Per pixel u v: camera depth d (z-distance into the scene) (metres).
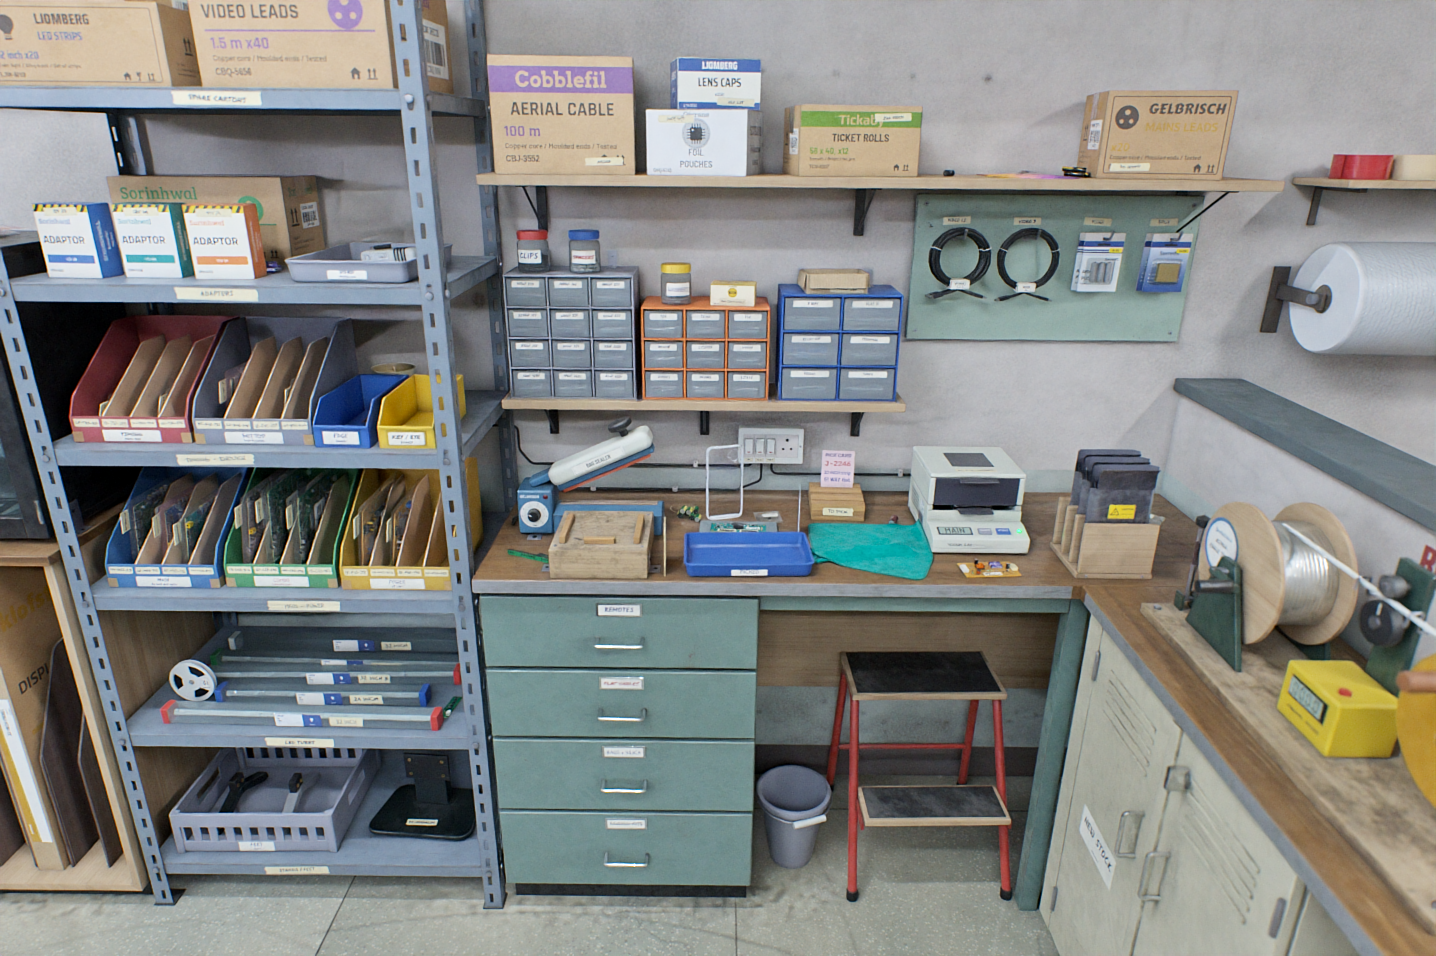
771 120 1.927
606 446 1.898
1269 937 1.172
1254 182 1.734
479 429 1.853
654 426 2.169
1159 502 2.156
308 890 2.122
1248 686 1.392
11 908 2.065
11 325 1.607
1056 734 1.908
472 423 1.869
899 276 2.041
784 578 1.765
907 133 1.752
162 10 1.492
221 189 1.775
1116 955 1.614
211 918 2.043
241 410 1.774
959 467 1.916
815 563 1.829
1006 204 1.965
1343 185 1.800
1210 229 2.000
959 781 2.453
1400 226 1.995
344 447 1.714
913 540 1.933
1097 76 1.892
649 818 1.969
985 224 1.980
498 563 1.818
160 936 1.996
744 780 1.931
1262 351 2.096
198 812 2.140
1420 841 1.084
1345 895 1.027
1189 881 1.370
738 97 1.724
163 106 1.481
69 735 2.071
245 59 1.512
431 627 2.368
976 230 1.917
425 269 1.568
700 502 2.134
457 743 1.921
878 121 1.738
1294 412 1.848
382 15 1.480
